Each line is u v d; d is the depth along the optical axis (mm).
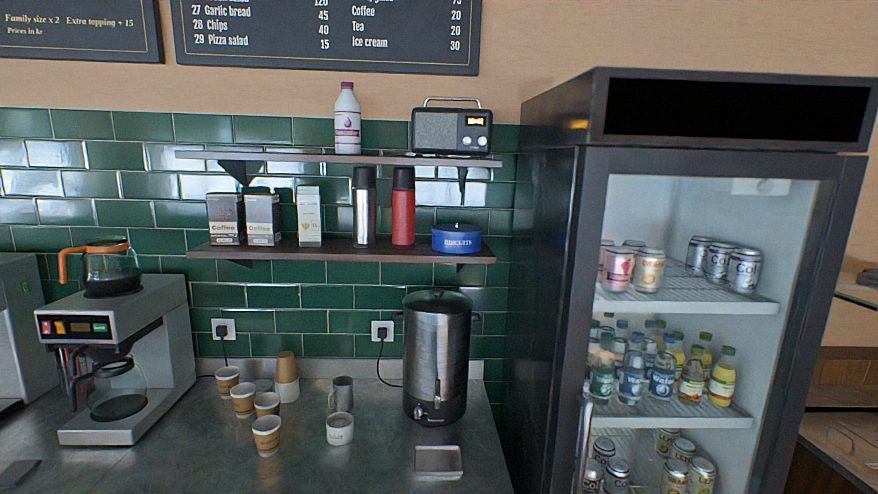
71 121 1401
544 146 1145
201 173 1457
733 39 1425
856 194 888
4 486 1068
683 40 1420
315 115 1429
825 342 1703
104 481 1104
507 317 1556
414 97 1428
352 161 1231
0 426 1305
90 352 1201
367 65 1363
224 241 1351
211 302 1562
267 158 1220
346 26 1334
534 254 1211
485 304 1605
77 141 1416
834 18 1422
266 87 1403
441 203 1511
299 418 1386
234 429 1323
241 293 1559
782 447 1027
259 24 1323
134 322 1220
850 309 1673
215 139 1431
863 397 1654
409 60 1364
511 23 1387
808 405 1587
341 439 1258
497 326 1628
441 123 1303
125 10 1300
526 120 1335
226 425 1340
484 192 1507
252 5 1310
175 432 1301
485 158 1336
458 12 1337
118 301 1201
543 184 1137
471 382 1637
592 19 1394
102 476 1120
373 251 1339
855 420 1528
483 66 1414
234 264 1533
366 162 1233
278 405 1326
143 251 1509
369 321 1603
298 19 1324
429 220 1523
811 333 959
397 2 1324
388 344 1628
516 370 1400
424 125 1308
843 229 905
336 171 1471
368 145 1455
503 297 1602
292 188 1478
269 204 1327
